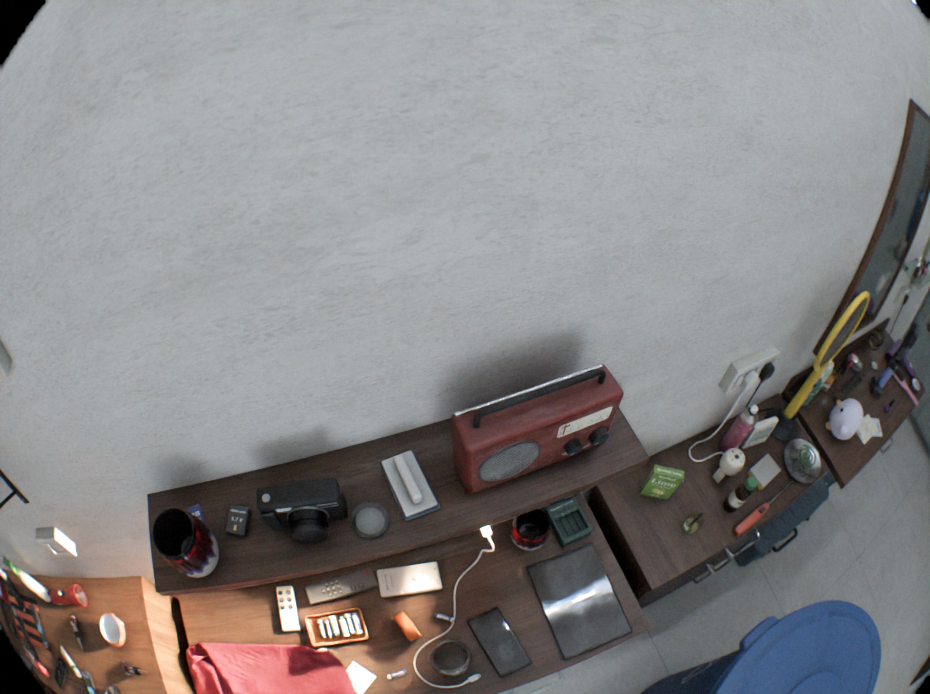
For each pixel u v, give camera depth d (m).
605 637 0.884
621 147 0.482
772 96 0.481
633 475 1.145
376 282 0.502
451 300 0.560
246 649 0.817
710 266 0.696
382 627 0.905
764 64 0.438
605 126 0.456
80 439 0.469
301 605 0.920
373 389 0.620
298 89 0.327
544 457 0.646
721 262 0.700
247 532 0.583
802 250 0.778
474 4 0.322
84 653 0.563
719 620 1.538
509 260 0.547
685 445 1.199
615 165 0.498
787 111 0.507
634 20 0.368
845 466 1.118
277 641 0.851
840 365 1.333
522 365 0.698
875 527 1.689
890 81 0.498
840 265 0.903
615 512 1.080
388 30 0.317
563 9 0.345
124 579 0.767
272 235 0.415
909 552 1.509
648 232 0.593
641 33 0.381
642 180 0.526
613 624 0.904
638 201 0.548
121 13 0.188
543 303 0.620
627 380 0.847
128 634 0.670
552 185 0.491
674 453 1.184
